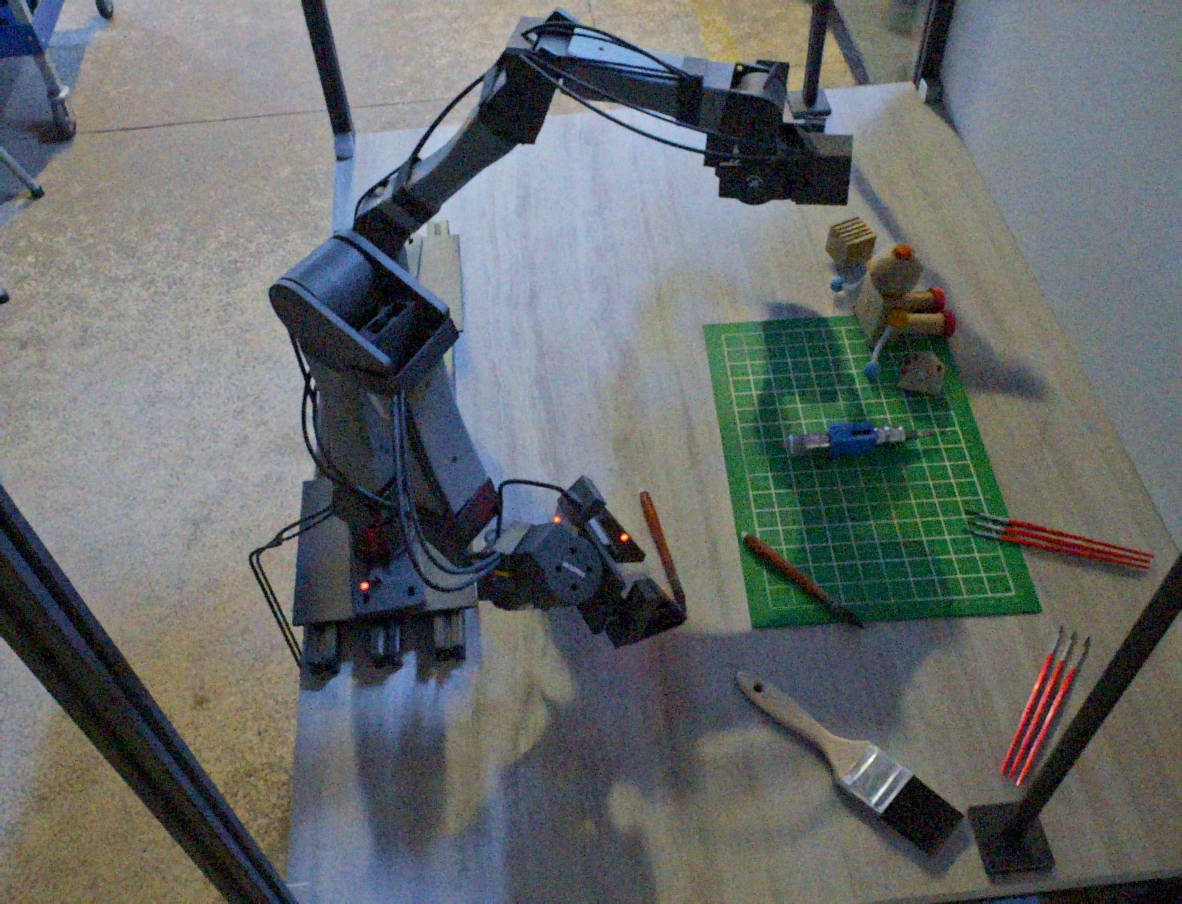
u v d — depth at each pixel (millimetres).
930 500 1271
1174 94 1138
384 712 1140
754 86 1152
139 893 1842
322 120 3207
